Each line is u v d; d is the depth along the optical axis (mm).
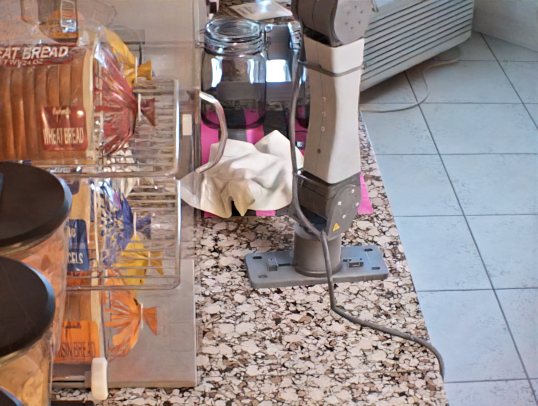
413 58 4256
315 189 1532
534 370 2876
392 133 4003
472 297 3154
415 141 3955
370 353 1446
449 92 4310
